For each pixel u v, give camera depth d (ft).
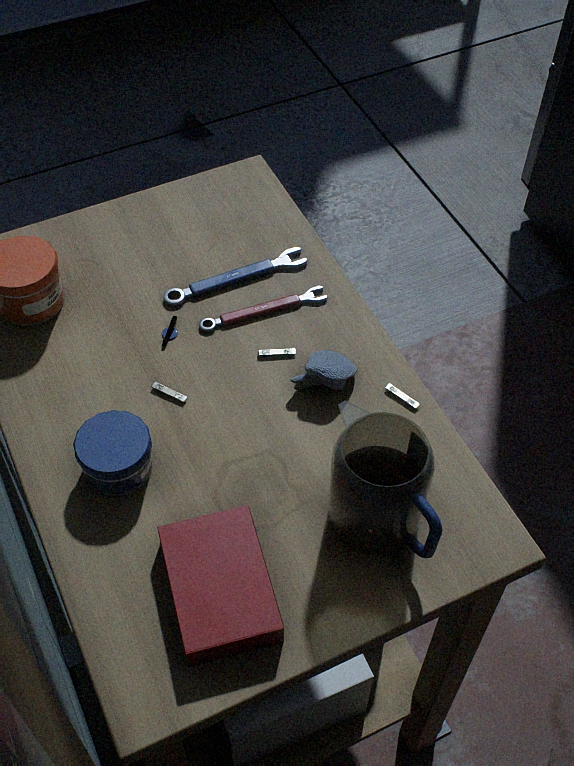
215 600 3.393
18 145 9.167
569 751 5.744
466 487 3.839
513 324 7.820
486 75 9.911
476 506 3.786
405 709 5.185
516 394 7.382
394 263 8.238
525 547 3.677
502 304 7.956
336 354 4.202
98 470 3.640
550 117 7.700
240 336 4.316
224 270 4.567
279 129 9.344
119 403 4.082
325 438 3.980
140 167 8.984
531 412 7.278
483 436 7.140
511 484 6.886
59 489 3.820
